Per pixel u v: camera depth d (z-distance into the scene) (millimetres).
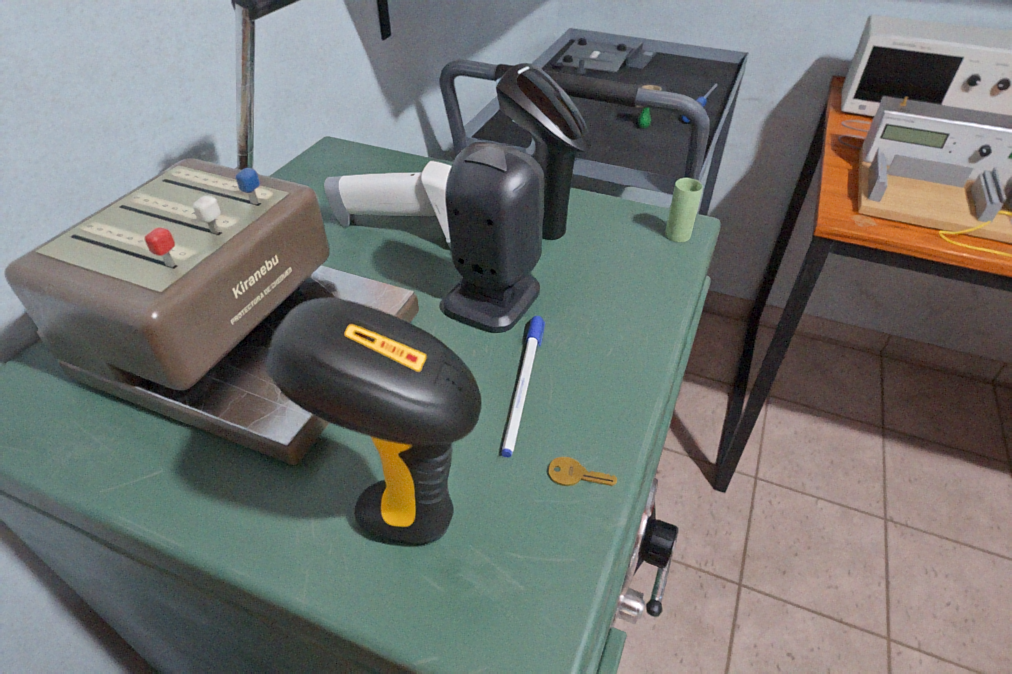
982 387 1814
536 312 594
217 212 462
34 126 535
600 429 492
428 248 669
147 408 505
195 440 482
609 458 472
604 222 708
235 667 586
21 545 629
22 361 542
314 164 801
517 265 544
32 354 549
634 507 450
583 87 924
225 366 498
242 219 487
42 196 557
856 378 1836
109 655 781
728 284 1980
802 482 1574
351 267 643
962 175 1062
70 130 564
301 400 309
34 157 542
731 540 1458
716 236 695
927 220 1008
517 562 412
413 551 417
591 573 406
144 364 445
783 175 1698
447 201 517
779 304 1955
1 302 549
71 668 730
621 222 708
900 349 1887
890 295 1796
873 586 1380
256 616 434
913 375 1847
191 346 445
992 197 983
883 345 1901
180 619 542
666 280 631
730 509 1517
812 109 1568
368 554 415
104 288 426
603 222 708
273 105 789
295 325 312
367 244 673
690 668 1254
